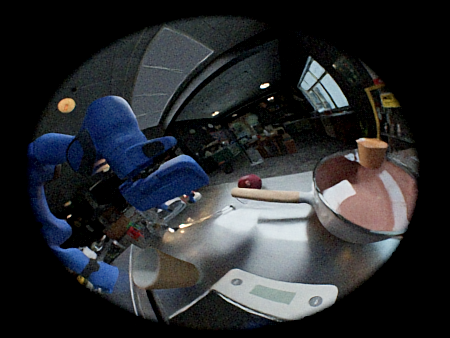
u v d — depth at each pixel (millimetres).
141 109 1251
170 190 144
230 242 140
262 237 121
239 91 2487
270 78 1302
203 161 4211
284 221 131
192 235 202
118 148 59
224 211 267
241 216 213
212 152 4520
